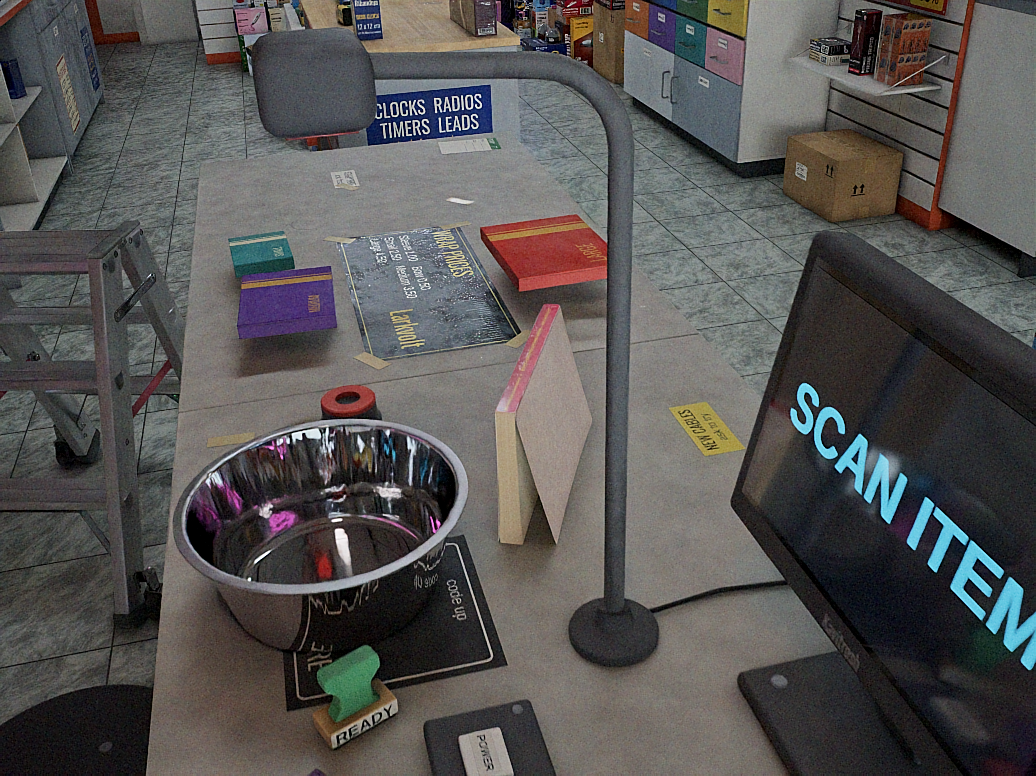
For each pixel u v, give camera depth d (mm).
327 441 918
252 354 1253
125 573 2087
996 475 499
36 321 2296
